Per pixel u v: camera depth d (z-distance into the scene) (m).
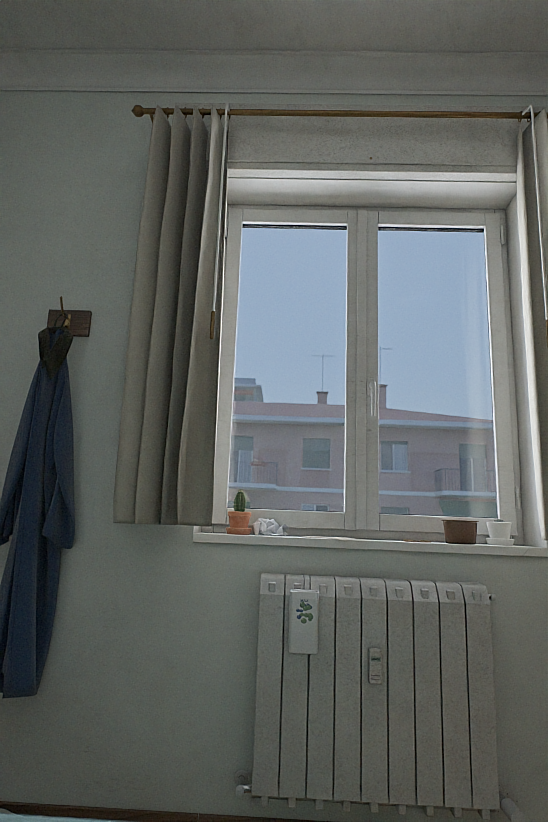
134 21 2.012
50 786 1.686
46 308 2.023
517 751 1.667
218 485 2.015
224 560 1.813
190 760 1.690
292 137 2.077
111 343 1.986
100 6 1.958
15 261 2.068
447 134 2.059
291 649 1.595
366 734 1.582
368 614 1.651
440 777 1.553
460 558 1.791
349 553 1.805
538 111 2.077
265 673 1.625
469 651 1.621
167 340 1.838
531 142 1.973
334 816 1.645
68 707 1.732
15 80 2.223
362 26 1.994
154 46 2.114
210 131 1.922
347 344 2.115
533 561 1.782
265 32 2.035
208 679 1.737
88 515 1.858
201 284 1.843
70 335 1.880
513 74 2.134
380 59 2.113
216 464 2.032
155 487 1.726
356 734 1.583
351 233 2.214
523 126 2.056
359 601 1.660
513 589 1.766
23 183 2.138
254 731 1.594
